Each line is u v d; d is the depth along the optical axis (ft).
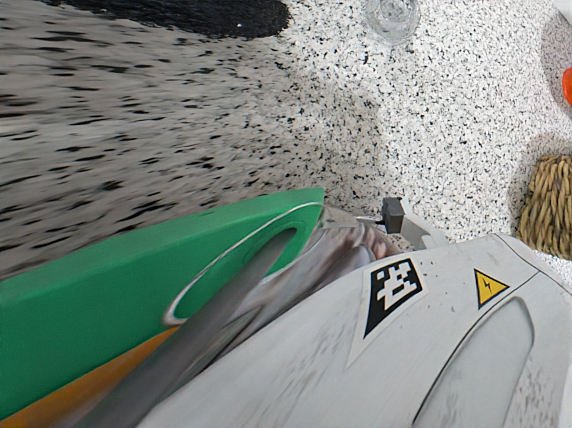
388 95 0.911
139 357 0.262
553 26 2.142
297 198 0.226
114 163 0.446
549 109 1.825
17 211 0.421
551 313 0.209
